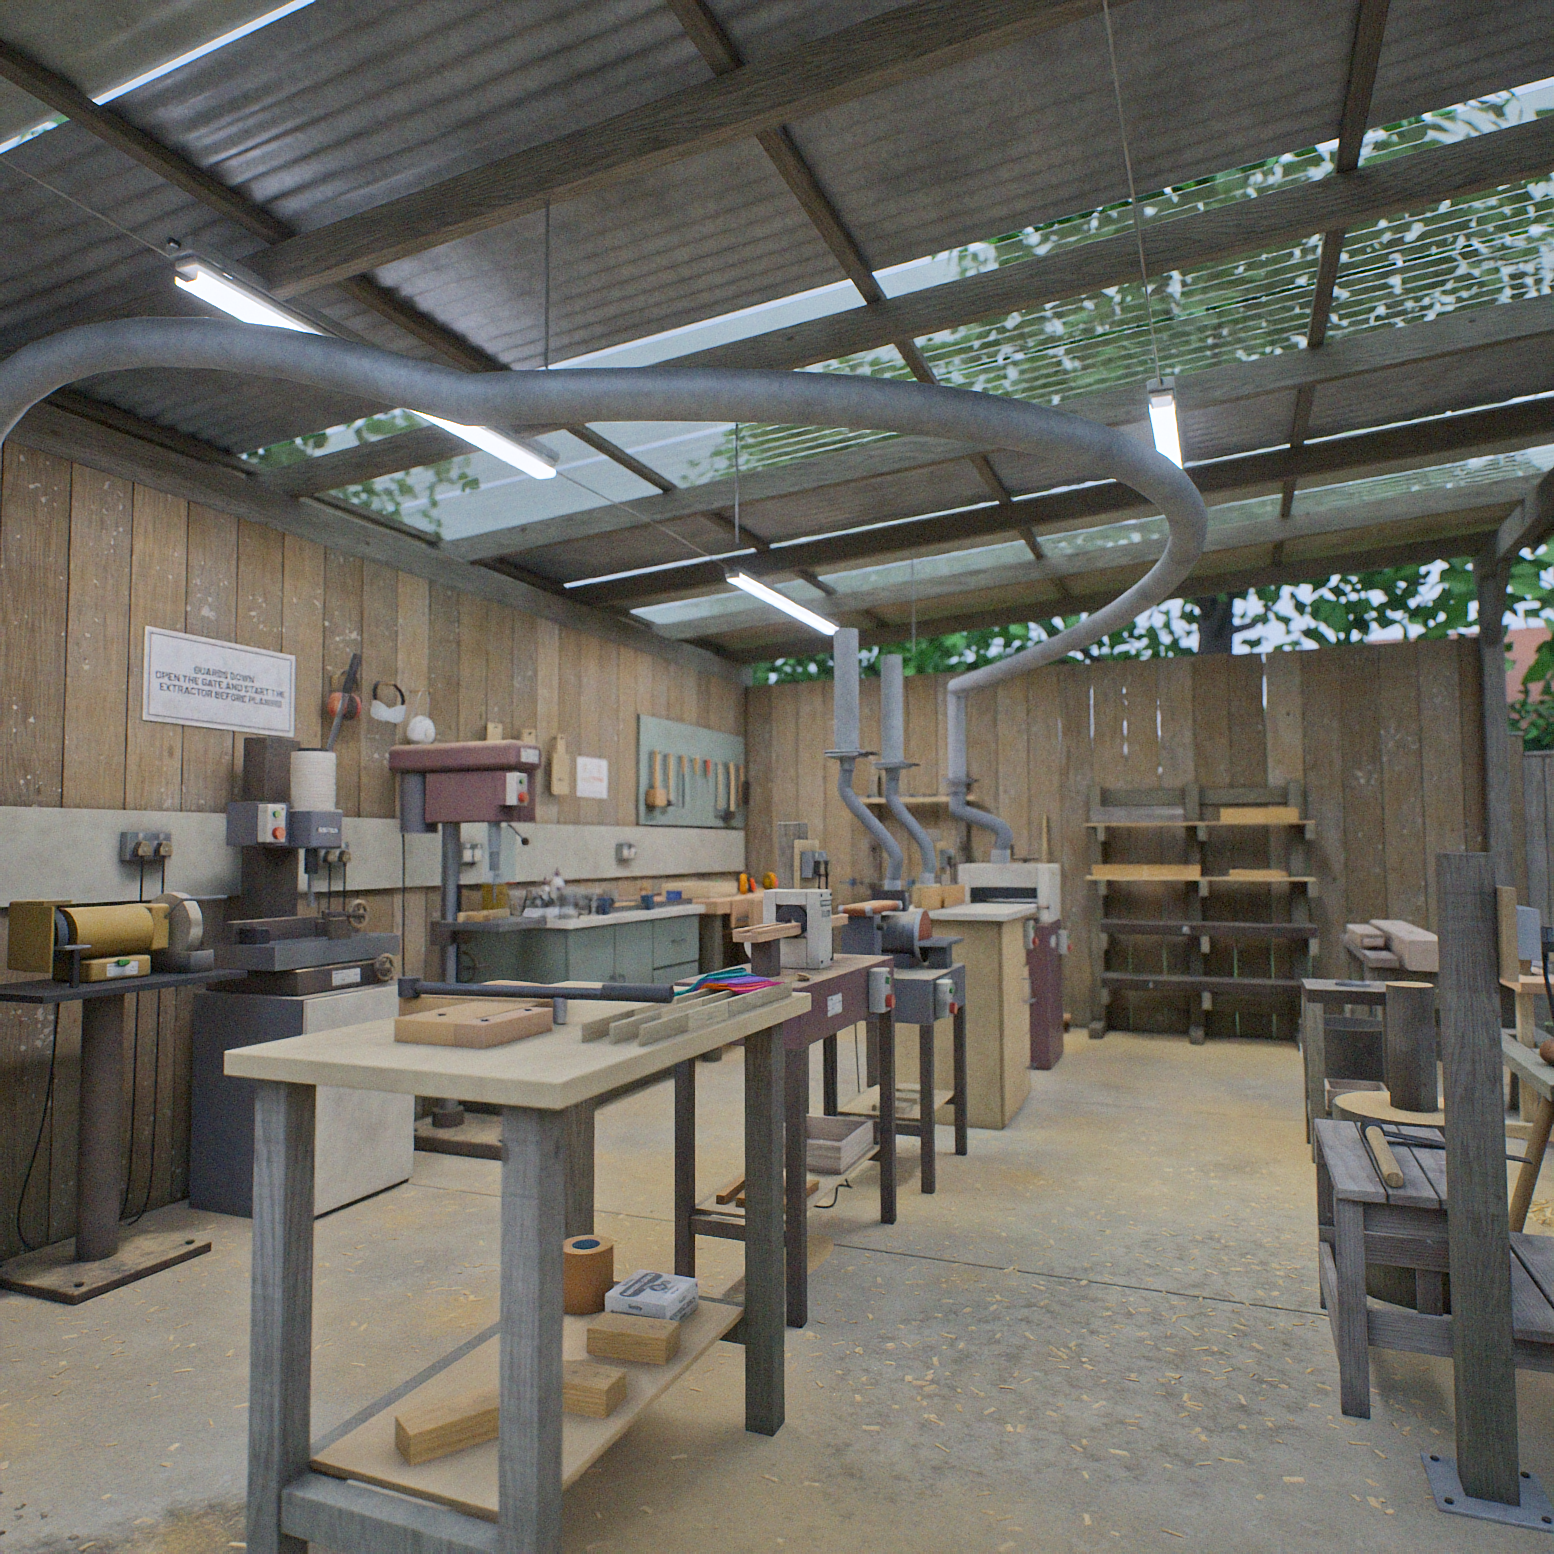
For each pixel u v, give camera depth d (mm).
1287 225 2747
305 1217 1604
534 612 5424
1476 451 4917
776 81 2183
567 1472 1562
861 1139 3157
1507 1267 1865
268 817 3439
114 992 2818
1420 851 6118
